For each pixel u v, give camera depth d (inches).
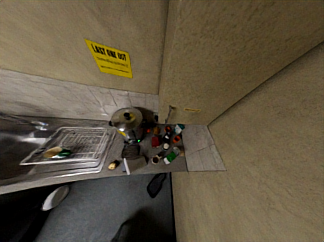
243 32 8.32
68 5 14.60
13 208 41.32
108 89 25.96
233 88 13.38
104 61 19.93
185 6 6.89
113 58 19.44
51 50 18.91
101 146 30.99
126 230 45.20
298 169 10.29
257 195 13.23
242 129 15.12
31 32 17.23
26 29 17.03
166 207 51.87
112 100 29.78
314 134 9.62
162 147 36.73
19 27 16.97
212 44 8.72
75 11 14.91
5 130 32.52
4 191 25.06
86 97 28.43
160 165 33.18
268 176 12.15
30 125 32.50
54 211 45.93
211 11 7.18
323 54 9.89
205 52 9.21
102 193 50.65
